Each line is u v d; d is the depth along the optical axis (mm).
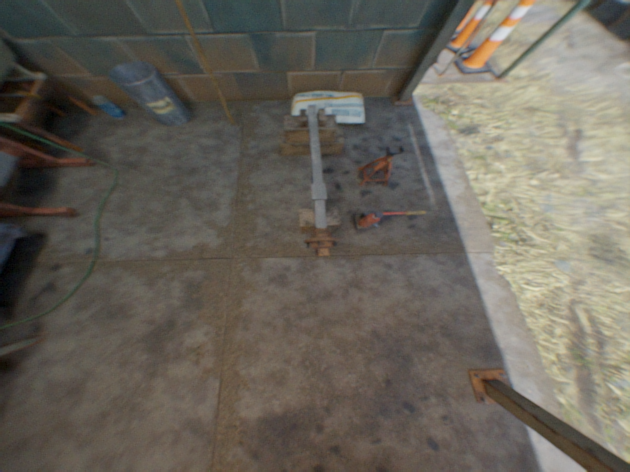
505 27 1133
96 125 1229
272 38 935
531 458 669
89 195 1051
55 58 1000
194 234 967
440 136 1171
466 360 771
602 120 1210
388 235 955
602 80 1337
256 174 1088
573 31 1538
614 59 1414
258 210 1010
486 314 828
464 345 789
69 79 1120
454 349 784
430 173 1079
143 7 809
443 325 815
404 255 920
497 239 945
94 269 911
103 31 888
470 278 880
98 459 679
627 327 810
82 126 1227
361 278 885
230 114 1140
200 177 1084
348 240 948
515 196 1030
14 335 817
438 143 1153
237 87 1201
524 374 753
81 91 1199
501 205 1012
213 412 721
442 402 725
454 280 878
